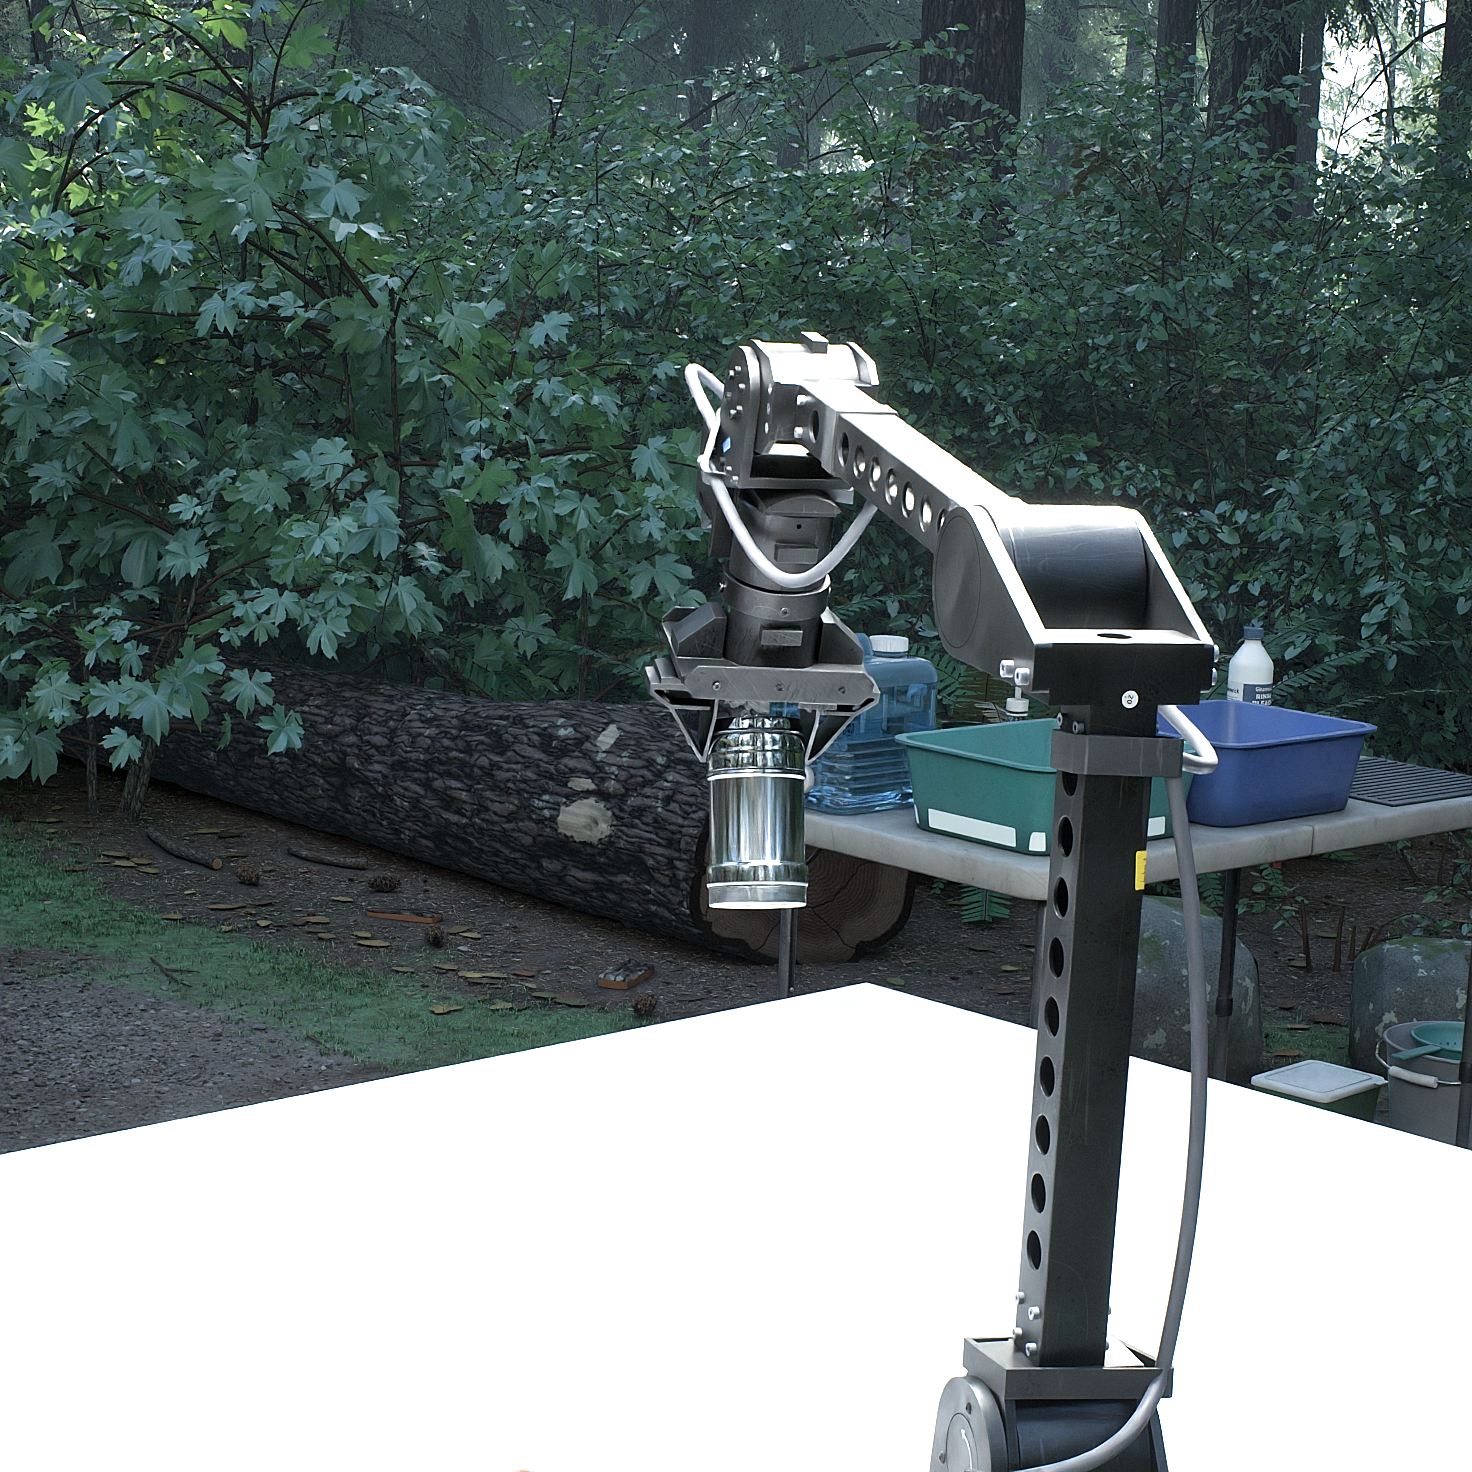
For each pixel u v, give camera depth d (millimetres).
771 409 1716
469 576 8152
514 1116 2460
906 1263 2148
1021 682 1312
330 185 8488
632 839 6955
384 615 8213
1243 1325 2052
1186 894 1337
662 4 27965
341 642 8604
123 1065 5866
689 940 7031
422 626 8062
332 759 7859
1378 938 7420
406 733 7669
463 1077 2565
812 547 1775
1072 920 1337
